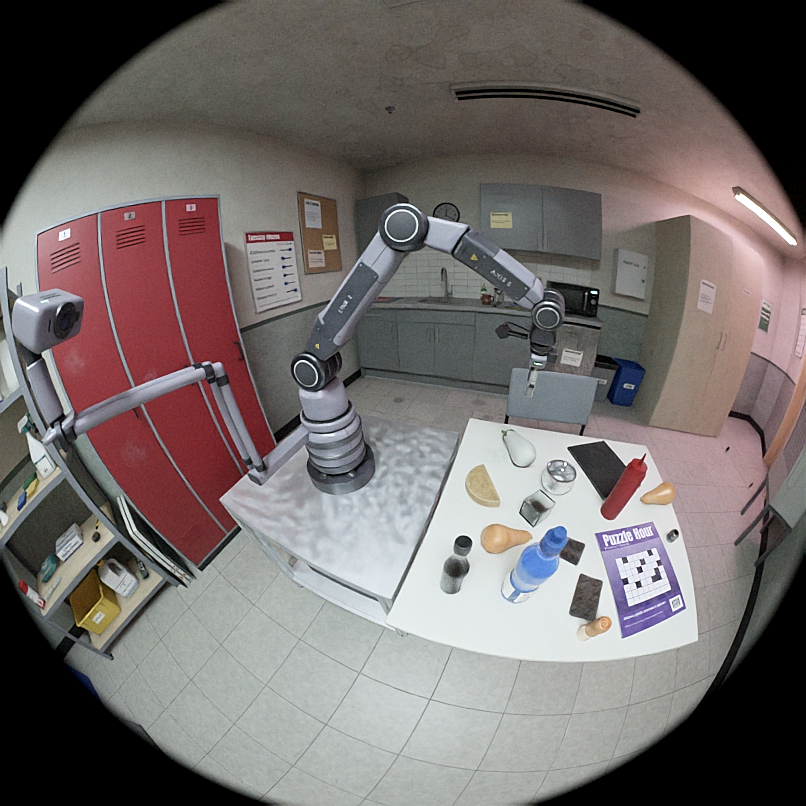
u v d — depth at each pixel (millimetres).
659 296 1545
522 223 1782
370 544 507
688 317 1168
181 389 841
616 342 2121
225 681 405
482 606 347
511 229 1852
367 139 1495
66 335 96
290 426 2109
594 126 764
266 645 638
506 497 577
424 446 808
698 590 407
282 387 1969
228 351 1051
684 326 1222
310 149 1498
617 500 419
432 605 362
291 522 556
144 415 680
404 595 384
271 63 358
